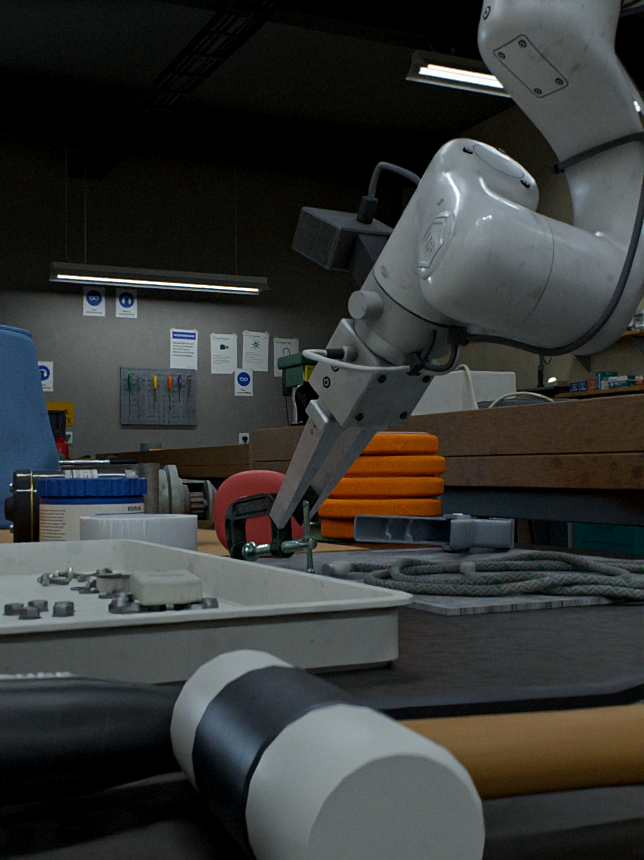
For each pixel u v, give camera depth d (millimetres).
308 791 192
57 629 409
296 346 8735
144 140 7614
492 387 1794
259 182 8644
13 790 272
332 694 232
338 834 190
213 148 7836
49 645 415
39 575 859
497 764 248
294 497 847
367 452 1286
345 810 191
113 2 6018
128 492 1033
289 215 8749
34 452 1685
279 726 220
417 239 698
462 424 1463
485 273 626
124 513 1031
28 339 1697
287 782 201
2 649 407
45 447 1723
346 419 780
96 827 267
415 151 8575
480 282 628
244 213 8579
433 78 5839
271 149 8035
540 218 653
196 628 440
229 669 274
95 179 8069
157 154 7680
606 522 1248
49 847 253
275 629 455
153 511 1182
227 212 8517
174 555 775
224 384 8457
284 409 8672
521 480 1343
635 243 660
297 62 6928
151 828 266
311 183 8844
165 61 6893
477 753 247
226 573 682
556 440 1282
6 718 271
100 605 674
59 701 280
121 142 7541
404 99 7639
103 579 731
